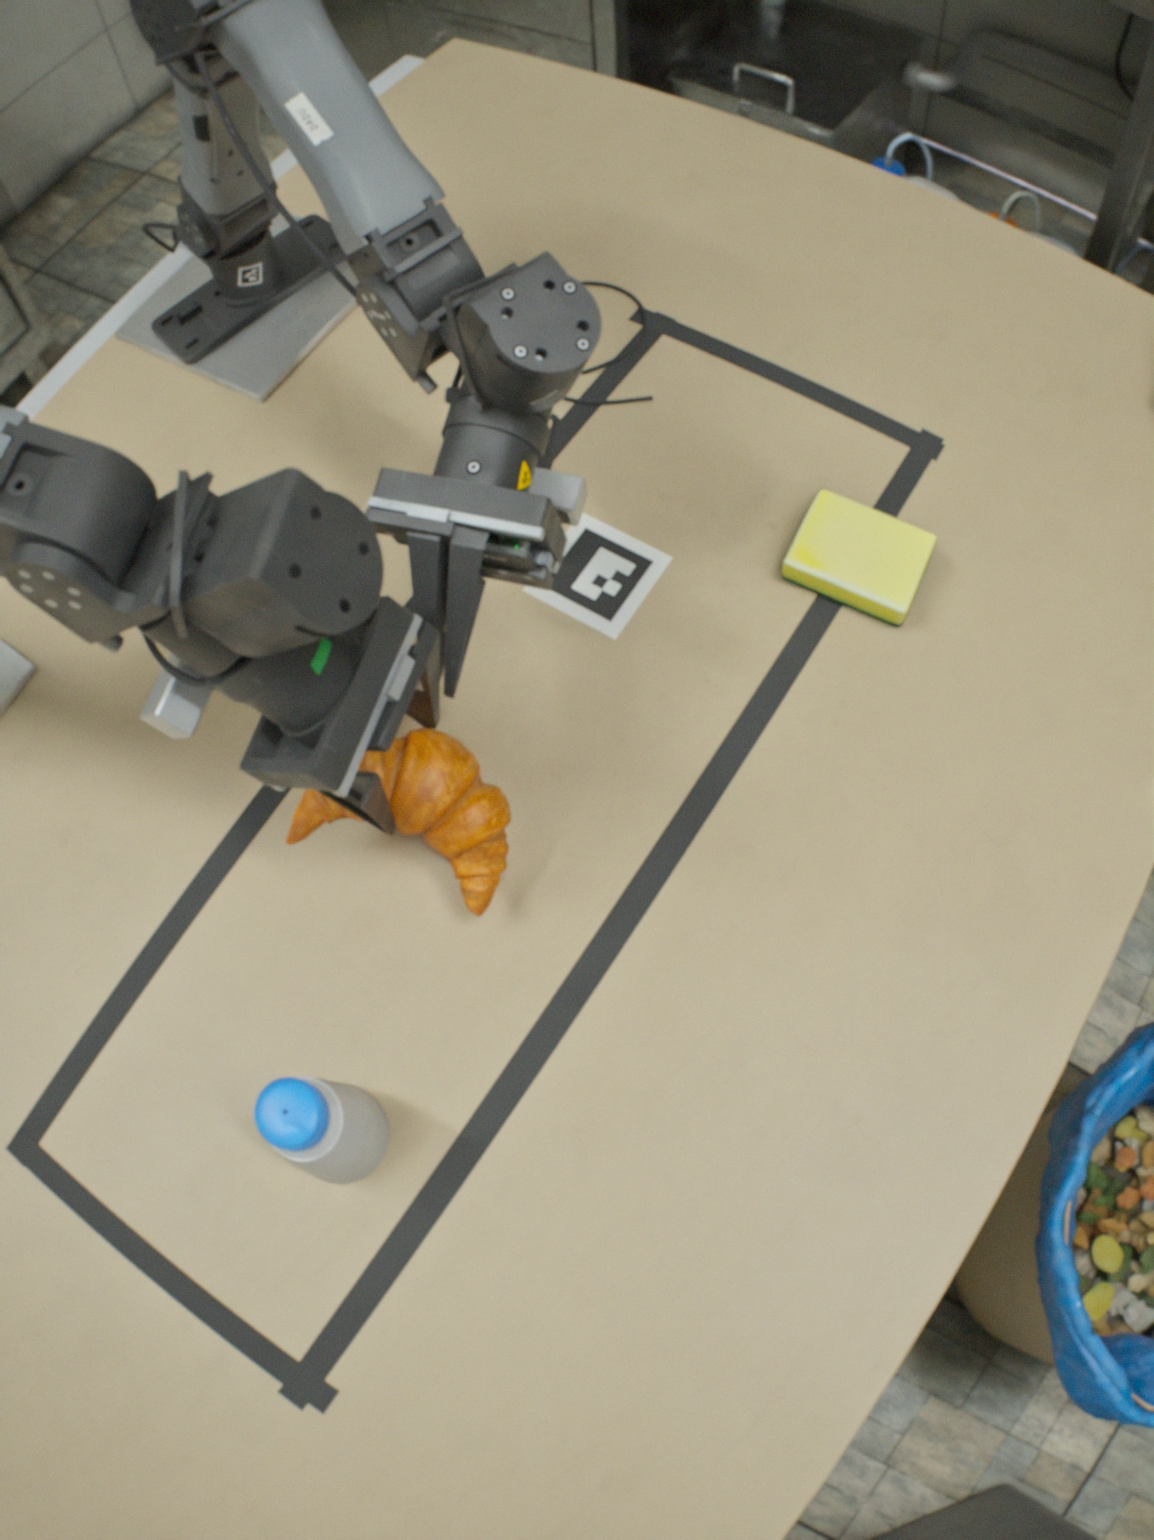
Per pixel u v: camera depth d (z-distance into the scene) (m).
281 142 2.142
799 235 0.929
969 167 1.999
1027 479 0.817
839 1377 0.592
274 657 0.525
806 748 0.743
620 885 0.715
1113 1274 1.010
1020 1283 0.942
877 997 0.678
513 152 0.996
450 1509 0.572
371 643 0.563
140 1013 0.699
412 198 0.588
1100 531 0.796
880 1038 0.668
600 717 0.759
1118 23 1.528
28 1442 0.588
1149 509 0.802
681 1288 0.619
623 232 0.939
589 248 0.933
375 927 0.713
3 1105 0.678
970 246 0.919
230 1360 0.611
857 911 0.700
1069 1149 0.830
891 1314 0.604
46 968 0.713
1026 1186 0.972
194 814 0.750
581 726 0.758
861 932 0.694
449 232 0.601
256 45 0.521
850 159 0.972
